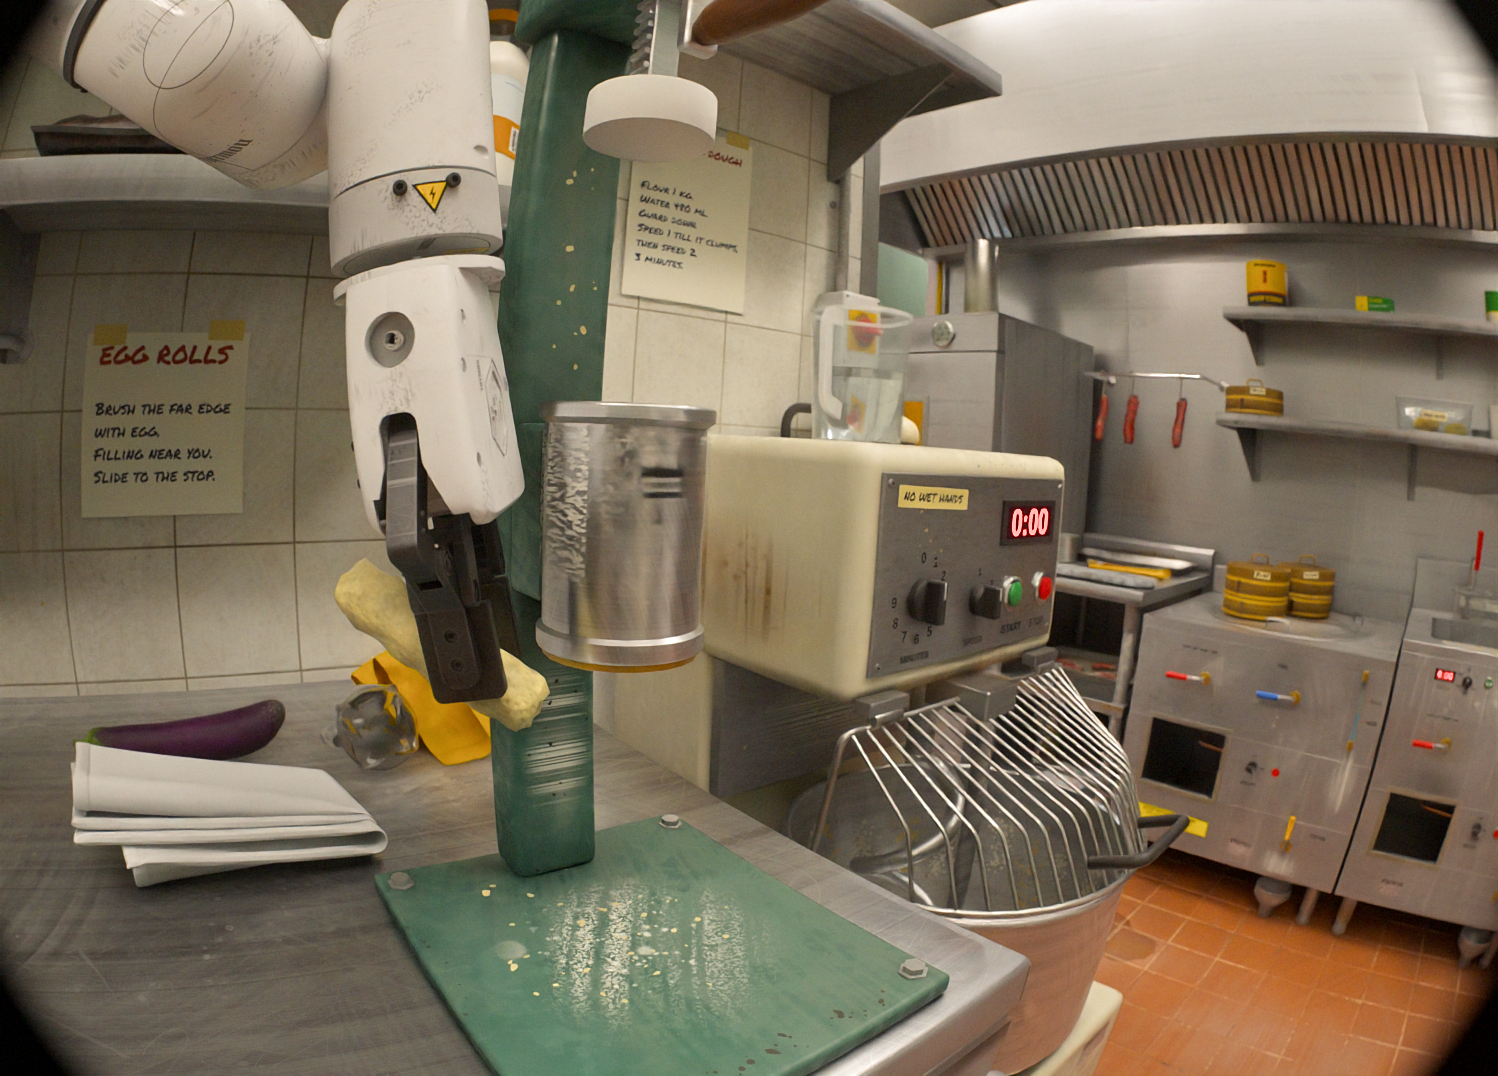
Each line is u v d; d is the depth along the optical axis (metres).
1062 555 2.592
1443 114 1.042
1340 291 2.066
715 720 0.890
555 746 0.474
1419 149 1.534
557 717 0.474
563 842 0.484
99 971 0.265
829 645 0.736
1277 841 1.661
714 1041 0.328
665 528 0.371
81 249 0.584
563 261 0.441
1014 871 1.006
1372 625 1.870
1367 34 1.145
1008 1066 0.677
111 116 0.416
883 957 0.406
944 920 0.468
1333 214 1.953
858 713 0.732
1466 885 1.167
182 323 0.688
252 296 0.739
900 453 0.738
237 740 0.572
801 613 0.764
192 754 0.541
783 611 0.784
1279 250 2.234
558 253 0.438
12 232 0.479
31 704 0.567
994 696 0.799
